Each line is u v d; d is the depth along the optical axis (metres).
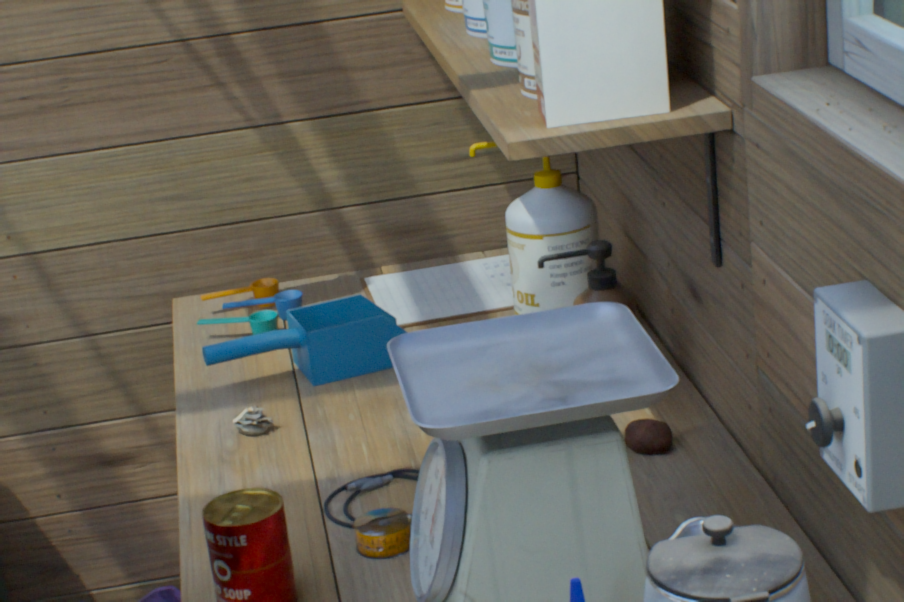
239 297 2.715
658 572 1.360
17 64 2.607
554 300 2.357
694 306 2.186
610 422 1.657
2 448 2.793
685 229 2.171
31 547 2.856
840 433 1.529
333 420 2.246
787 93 1.722
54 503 2.837
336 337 2.345
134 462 2.835
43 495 2.830
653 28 1.862
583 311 1.795
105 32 2.608
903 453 1.473
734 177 1.921
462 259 2.768
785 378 1.848
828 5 1.778
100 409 2.797
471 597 1.652
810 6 1.785
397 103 2.708
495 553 1.645
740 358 2.013
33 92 2.620
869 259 1.543
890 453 1.471
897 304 1.493
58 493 2.832
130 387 2.793
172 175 2.692
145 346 2.775
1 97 2.616
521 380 1.683
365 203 2.763
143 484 2.849
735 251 1.962
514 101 2.012
